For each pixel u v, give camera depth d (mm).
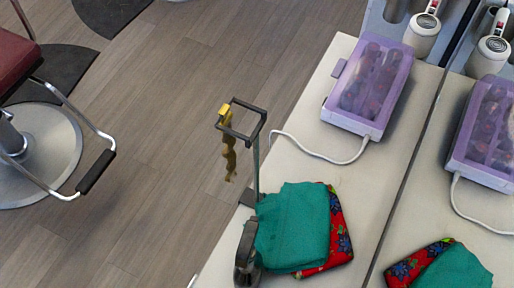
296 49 2495
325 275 1018
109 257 1913
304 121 1225
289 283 1009
